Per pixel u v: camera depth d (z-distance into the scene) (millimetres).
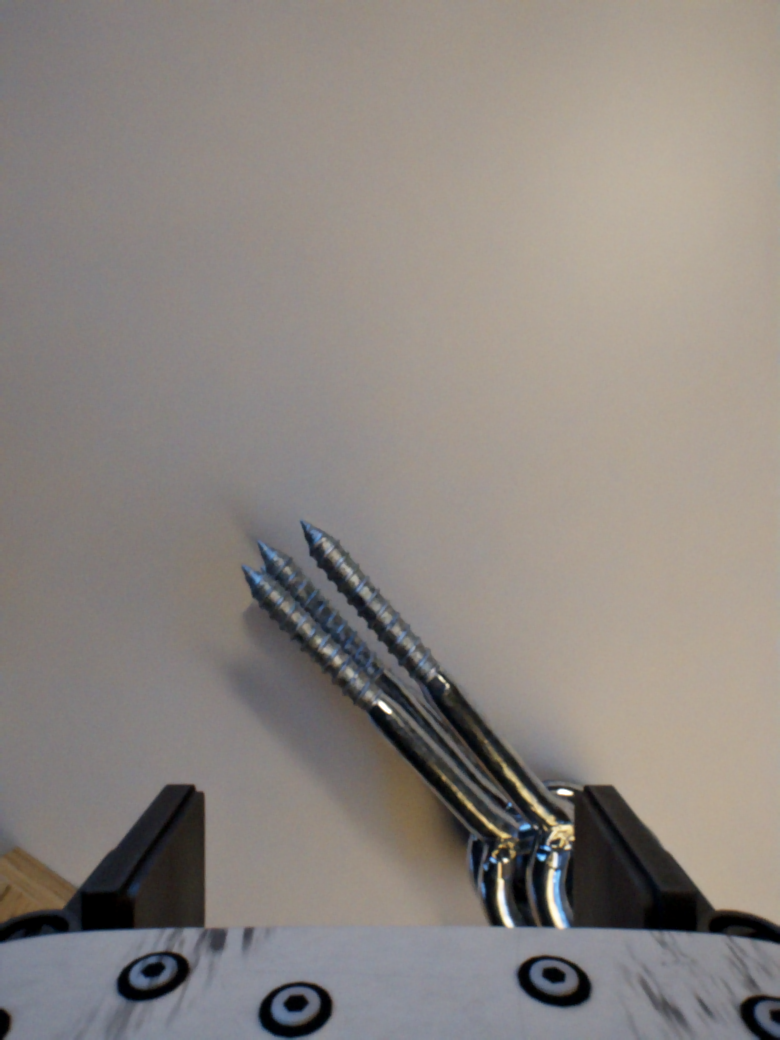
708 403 265
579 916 134
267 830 265
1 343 290
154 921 109
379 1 289
